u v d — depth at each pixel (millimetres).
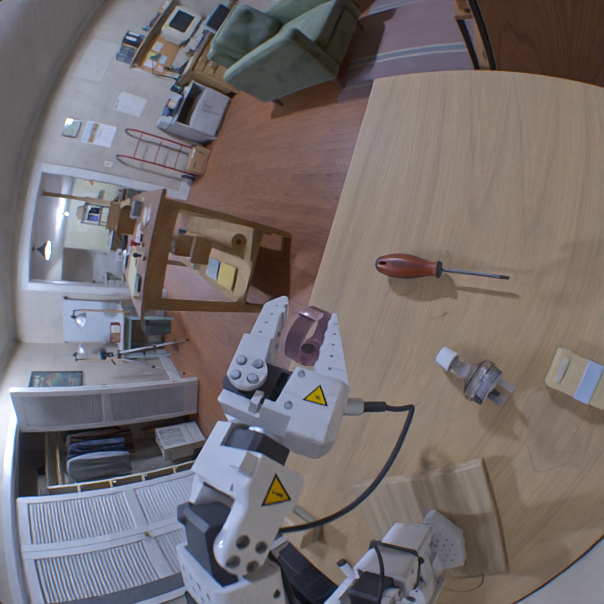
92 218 3792
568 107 117
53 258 4430
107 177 2262
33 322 2053
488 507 158
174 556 962
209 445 123
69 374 2025
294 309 1551
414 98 252
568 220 145
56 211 3879
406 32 955
